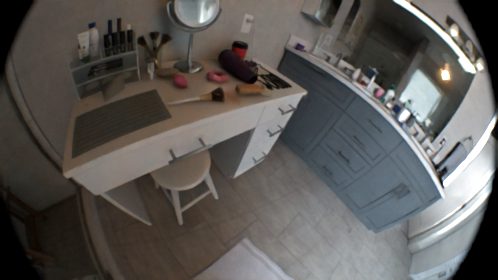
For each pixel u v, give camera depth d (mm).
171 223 735
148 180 872
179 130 329
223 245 733
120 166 269
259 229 863
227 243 749
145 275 443
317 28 1097
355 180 953
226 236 780
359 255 767
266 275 632
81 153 182
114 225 567
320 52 1262
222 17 577
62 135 333
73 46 208
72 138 190
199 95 431
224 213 887
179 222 725
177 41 538
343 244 850
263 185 1121
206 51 679
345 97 860
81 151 185
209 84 494
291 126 1302
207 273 575
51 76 180
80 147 188
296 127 1273
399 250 750
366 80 949
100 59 253
